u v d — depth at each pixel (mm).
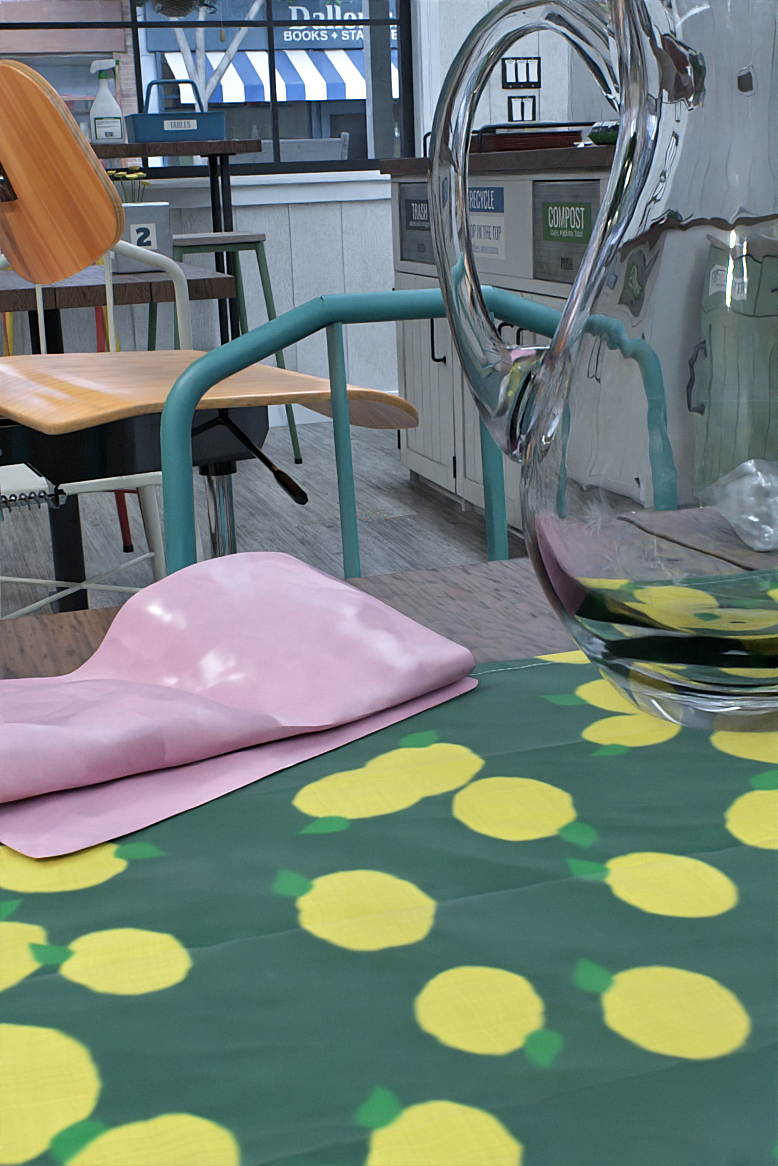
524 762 454
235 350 1009
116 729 434
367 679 496
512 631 585
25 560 3815
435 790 436
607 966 337
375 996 328
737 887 371
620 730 476
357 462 4932
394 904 369
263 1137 281
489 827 410
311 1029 317
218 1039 314
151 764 443
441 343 4131
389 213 5649
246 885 382
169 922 365
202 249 4721
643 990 326
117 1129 286
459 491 4111
